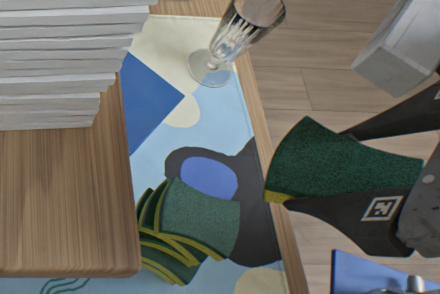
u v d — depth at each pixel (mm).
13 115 316
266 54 2106
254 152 865
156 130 867
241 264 776
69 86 289
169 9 991
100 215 317
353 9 2262
